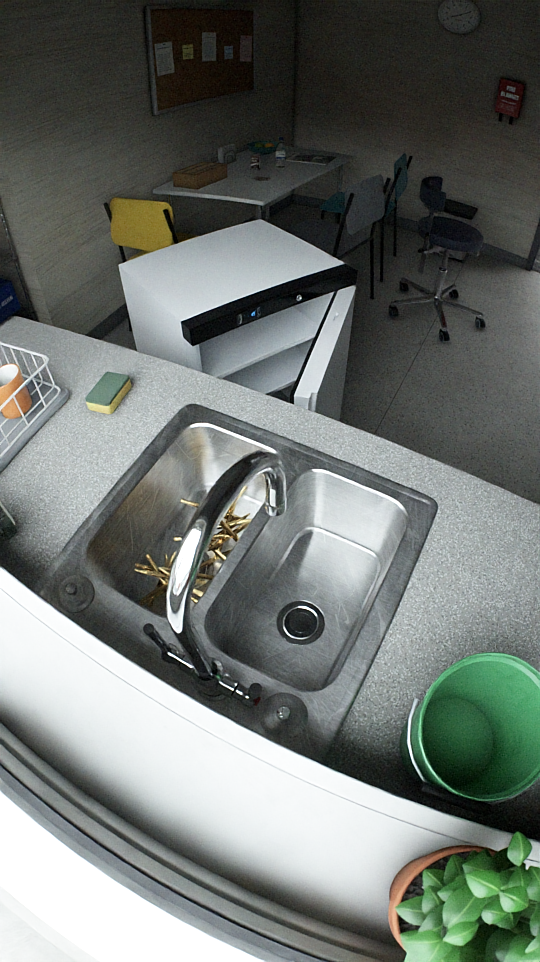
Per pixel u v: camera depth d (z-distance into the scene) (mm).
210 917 254
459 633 700
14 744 380
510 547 789
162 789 402
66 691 456
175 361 1451
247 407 971
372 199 2168
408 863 353
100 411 958
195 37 1814
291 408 971
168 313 1292
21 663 469
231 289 1344
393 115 2820
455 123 2655
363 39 2364
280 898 339
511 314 2859
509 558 776
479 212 3160
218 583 745
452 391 2357
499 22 1841
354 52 2484
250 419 951
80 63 1398
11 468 876
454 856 275
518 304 2952
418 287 2775
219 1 1748
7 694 445
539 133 2392
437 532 807
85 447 907
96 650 486
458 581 752
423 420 2226
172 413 960
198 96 2159
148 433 928
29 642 485
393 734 611
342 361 1575
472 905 200
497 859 254
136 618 706
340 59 2574
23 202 1639
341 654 847
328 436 928
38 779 342
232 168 2532
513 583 748
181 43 1770
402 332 2642
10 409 894
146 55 1664
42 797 306
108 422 947
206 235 1591
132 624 699
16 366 881
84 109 1600
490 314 2833
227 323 1279
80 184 1872
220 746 433
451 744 594
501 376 2453
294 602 910
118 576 893
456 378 2419
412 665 672
